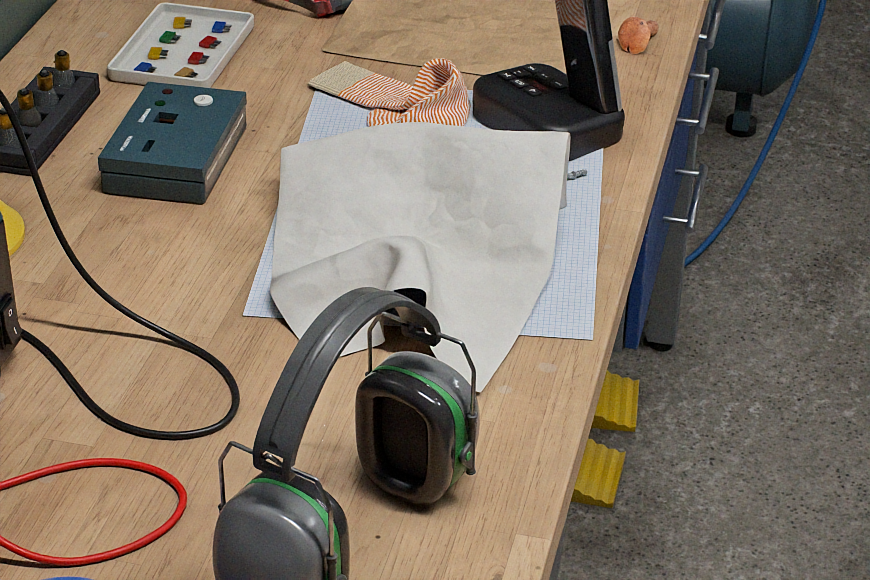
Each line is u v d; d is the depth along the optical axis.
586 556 2.627
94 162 1.788
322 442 1.446
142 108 1.795
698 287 3.181
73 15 2.045
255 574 1.222
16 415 1.469
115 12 2.053
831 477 2.774
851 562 2.623
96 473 1.412
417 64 1.957
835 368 2.996
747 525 2.685
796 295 3.165
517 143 1.663
